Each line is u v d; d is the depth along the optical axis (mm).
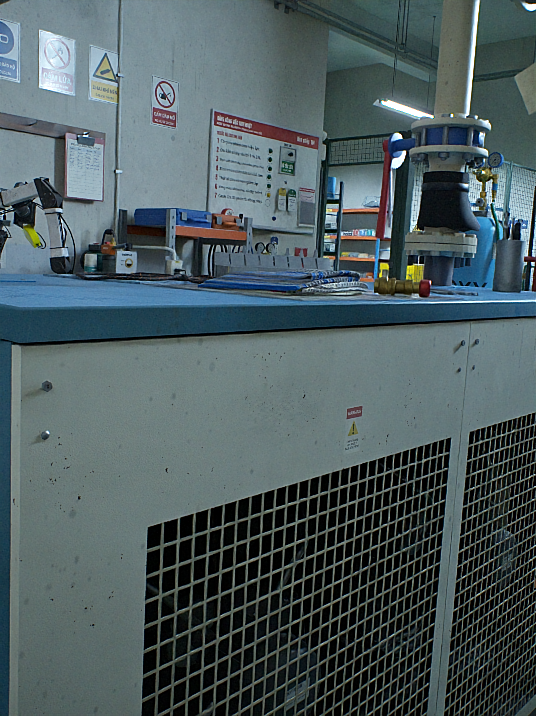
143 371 653
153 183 4056
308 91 4908
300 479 845
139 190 3992
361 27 4934
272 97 4661
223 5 4262
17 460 577
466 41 1769
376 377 936
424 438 1050
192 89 4173
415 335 994
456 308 1064
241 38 4399
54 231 2858
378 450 962
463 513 1459
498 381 1209
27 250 3549
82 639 642
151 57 3937
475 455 1711
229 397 740
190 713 1141
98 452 629
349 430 906
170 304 674
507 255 1675
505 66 9744
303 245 5079
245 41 4427
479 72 10004
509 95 9730
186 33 4090
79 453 614
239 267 3309
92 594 644
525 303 1242
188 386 696
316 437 858
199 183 4303
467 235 1840
